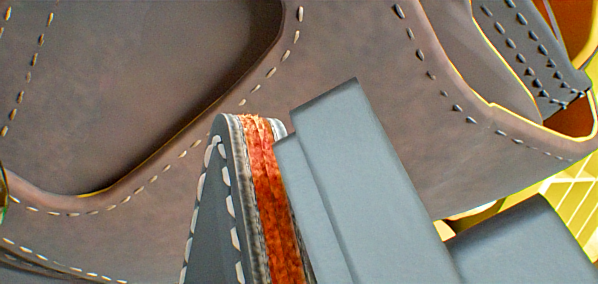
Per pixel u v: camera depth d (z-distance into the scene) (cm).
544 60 11.8
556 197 55.4
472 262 5.6
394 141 11.7
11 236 13.2
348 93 6.0
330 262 5.1
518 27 11.4
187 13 11.5
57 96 12.1
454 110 11.3
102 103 12.1
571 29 13.4
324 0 10.8
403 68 11.0
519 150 12.0
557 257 5.3
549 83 12.1
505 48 11.6
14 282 14.9
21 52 11.9
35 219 13.0
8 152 12.5
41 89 12.0
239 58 11.6
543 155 12.2
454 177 12.4
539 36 11.5
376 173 5.3
